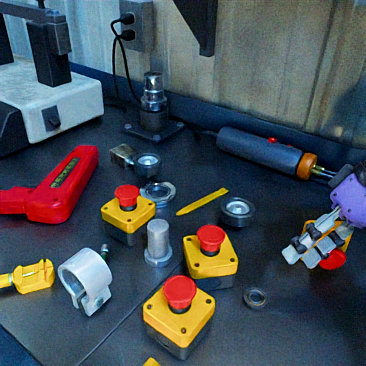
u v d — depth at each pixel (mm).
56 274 527
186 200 683
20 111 770
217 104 922
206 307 430
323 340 453
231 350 439
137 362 423
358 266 558
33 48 829
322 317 481
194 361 426
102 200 675
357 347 447
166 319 414
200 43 817
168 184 698
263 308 490
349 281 533
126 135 894
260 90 852
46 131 827
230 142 800
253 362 427
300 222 566
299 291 515
